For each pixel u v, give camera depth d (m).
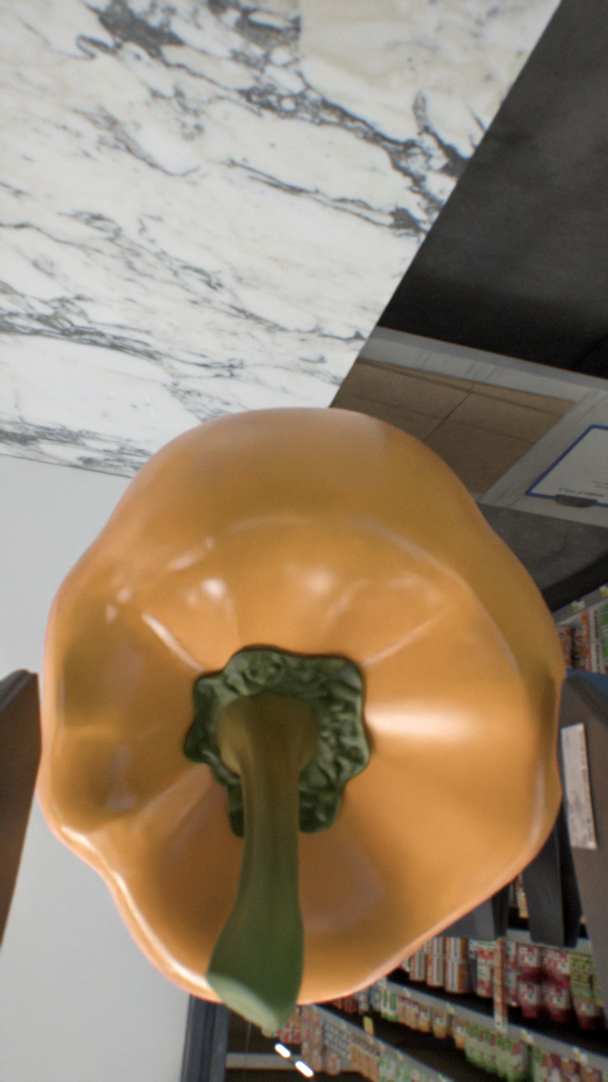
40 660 0.720
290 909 0.085
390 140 0.424
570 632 2.874
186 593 0.100
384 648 0.108
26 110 0.423
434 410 1.544
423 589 0.101
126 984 0.649
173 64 0.393
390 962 0.111
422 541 0.097
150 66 0.395
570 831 0.100
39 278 0.542
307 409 0.111
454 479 0.110
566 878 1.232
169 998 0.654
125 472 0.796
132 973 0.653
